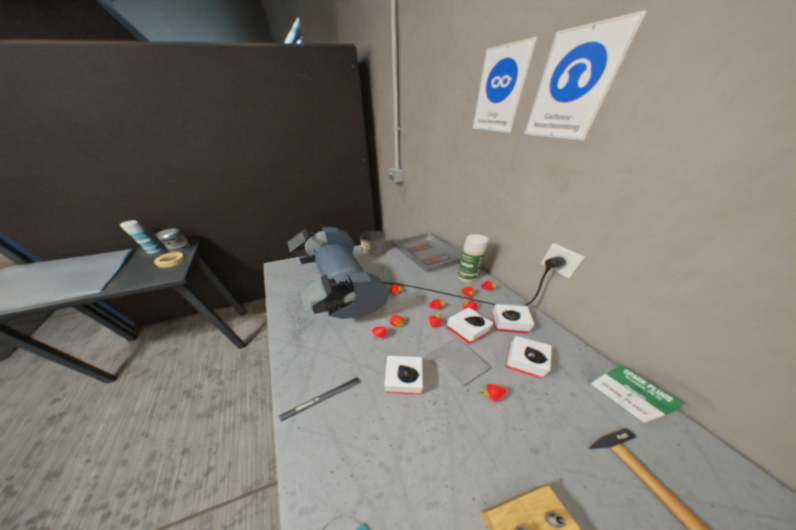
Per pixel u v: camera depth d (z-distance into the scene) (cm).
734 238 37.6
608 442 45.5
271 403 133.2
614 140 46.6
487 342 67.0
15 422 130.0
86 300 104.4
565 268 63.6
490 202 80.8
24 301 102.2
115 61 93.5
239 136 121.3
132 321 172.8
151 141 112.1
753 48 31.0
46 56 87.8
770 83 30.8
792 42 28.8
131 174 117.8
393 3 87.4
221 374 148.8
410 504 40.8
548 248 67.2
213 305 186.1
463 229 99.2
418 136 105.6
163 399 137.3
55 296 104.2
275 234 163.1
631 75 41.6
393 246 112.6
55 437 123.3
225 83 107.1
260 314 190.2
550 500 37.3
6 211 112.3
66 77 92.3
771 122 31.7
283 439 49.4
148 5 313.6
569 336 67.6
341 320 75.7
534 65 54.7
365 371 61.2
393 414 52.6
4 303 101.5
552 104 53.9
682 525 37.7
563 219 60.6
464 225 97.7
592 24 43.6
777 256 34.7
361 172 153.5
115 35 110.8
